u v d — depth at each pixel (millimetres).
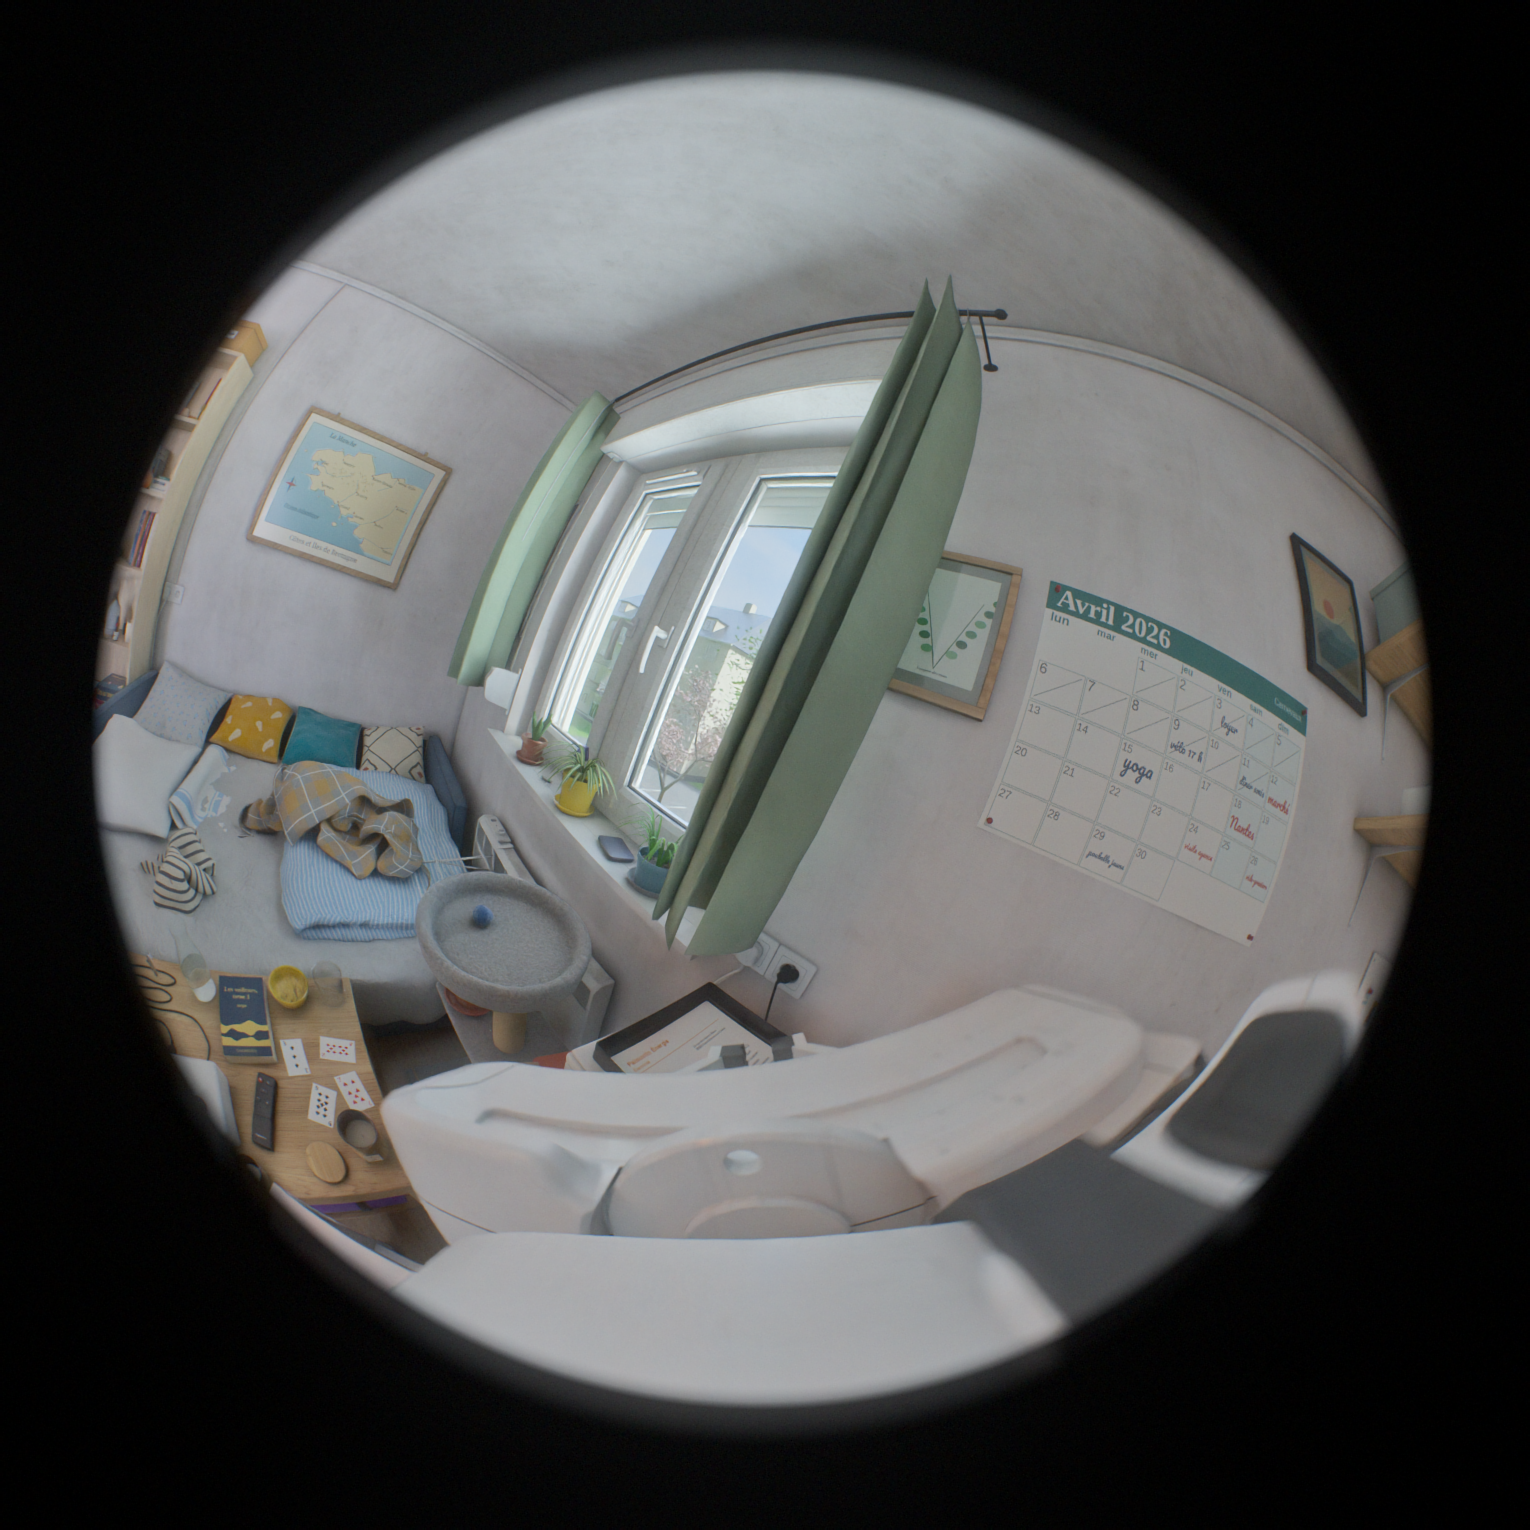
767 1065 90
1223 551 275
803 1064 86
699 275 598
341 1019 300
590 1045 342
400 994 522
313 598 837
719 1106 66
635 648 1097
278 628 706
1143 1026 269
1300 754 172
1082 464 438
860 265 463
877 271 468
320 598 871
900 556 436
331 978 359
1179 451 299
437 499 1192
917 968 497
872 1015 512
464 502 1318
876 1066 75
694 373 1133
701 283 635
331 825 641
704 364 1076
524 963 484
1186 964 259
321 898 451
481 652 1219
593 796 1002
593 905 885
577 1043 736
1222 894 248
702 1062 110
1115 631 410
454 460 1157
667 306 756
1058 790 439
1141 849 352
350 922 495
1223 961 212
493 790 1316
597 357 1068
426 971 599
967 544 557
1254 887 207
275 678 753
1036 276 259
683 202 277
